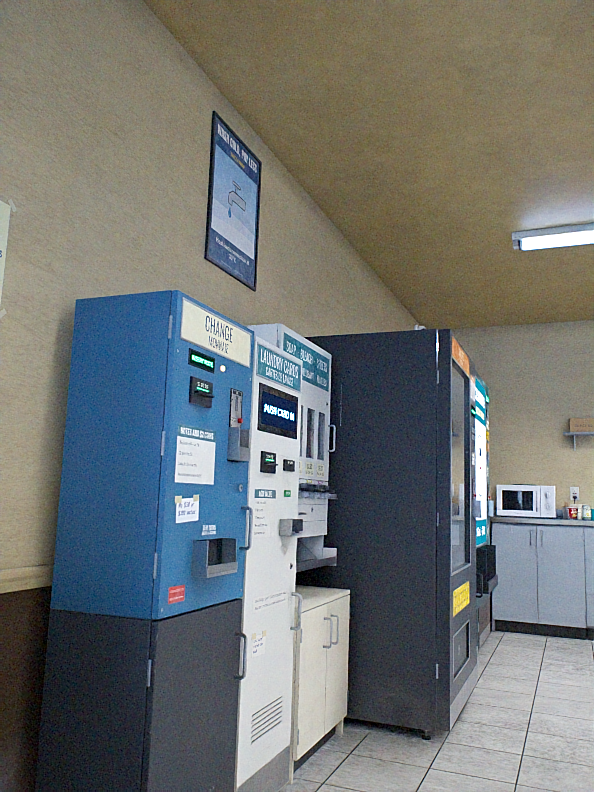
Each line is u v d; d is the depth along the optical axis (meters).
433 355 3.148
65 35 1.935
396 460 3.141
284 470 2.401
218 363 1.941
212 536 1.884
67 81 1.938
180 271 2.477
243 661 1.974
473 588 3.650
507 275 4.932
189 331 1.796
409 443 3.130
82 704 1.672
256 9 2.321
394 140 3.135
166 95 2.419
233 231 2.865
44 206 1.841
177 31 2.445
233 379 2.024
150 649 1.626
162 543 1.656
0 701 1.659
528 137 3.071
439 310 5.891
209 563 1.941
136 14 2.261
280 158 3.338
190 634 1.765
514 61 2.548
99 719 1.648
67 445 1.808
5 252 1.708
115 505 1.722
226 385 1.982
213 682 1.870
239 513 2.039
